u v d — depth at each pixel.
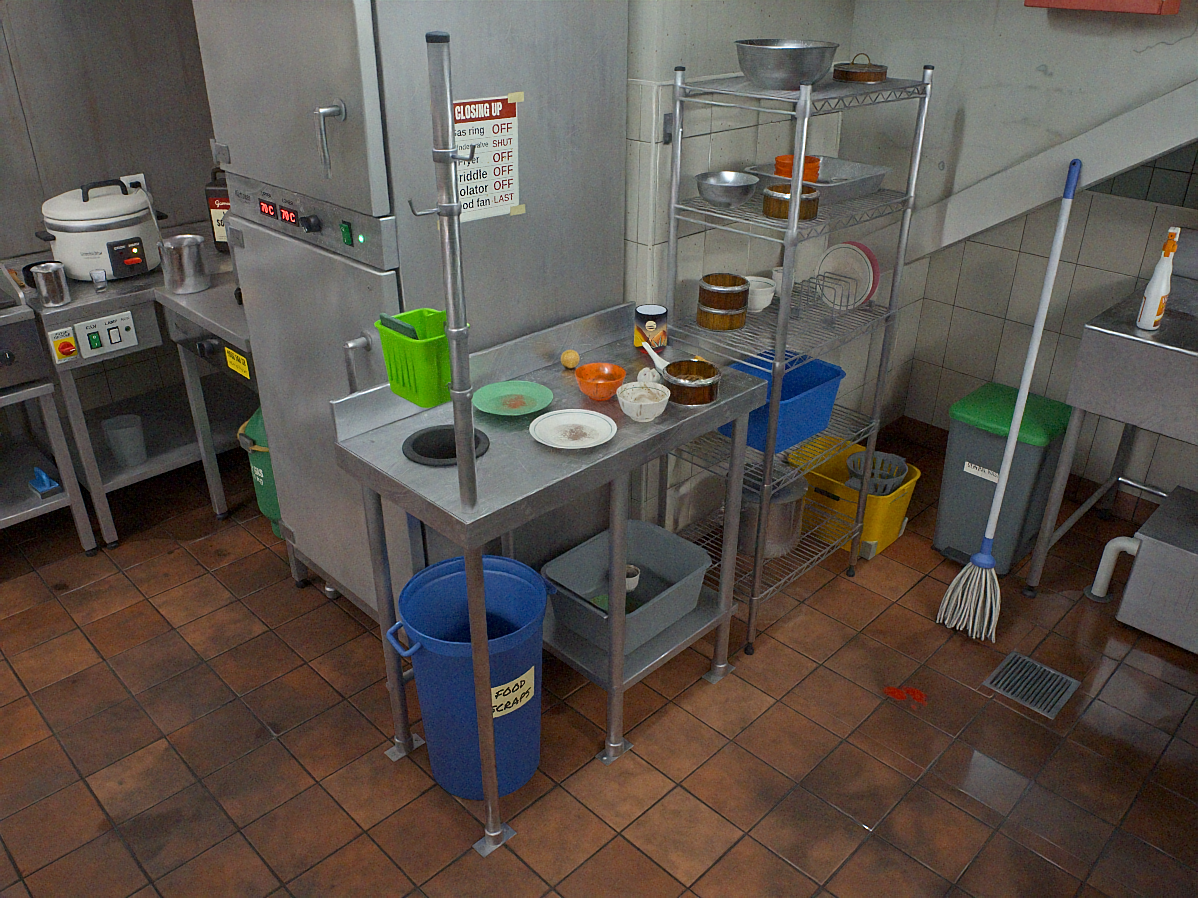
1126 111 2.253
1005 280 3.366
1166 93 2.163
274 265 2.234
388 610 2.131
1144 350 2.427
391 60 1.756
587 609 2.264
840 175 2.527
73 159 3.230
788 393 2.808
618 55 2.158
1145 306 2.467
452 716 2.076
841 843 2.110
